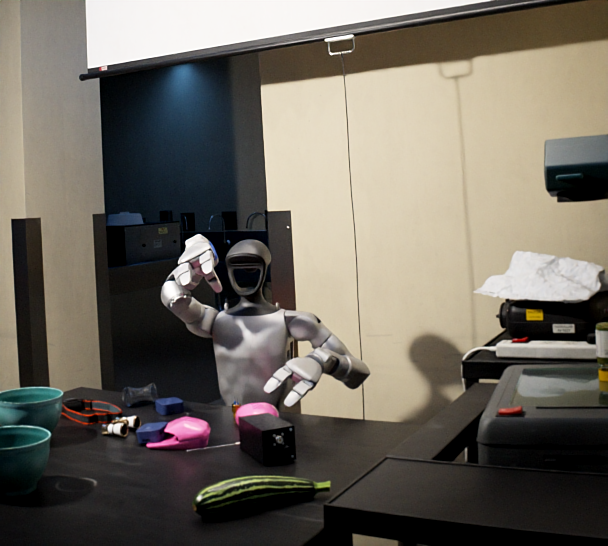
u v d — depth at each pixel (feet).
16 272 11.963
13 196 12.113
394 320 8.649
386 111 8.909
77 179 12.952
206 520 4.249
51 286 12.187
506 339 6.520
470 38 8.428
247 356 6.972
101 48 9.563
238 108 25.536
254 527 4.115
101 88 28.794
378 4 7.646
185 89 26.736
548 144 4.647
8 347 11.973
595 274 5.959
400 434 5.575
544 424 3.850
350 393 8.856
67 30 13.161
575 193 4.409
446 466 3.947
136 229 17.444
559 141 4.640
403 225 8.690
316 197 9.309
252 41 8.393
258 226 24.803
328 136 9.285
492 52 8.282
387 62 8.946
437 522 3.264
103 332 12.982
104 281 13.161
